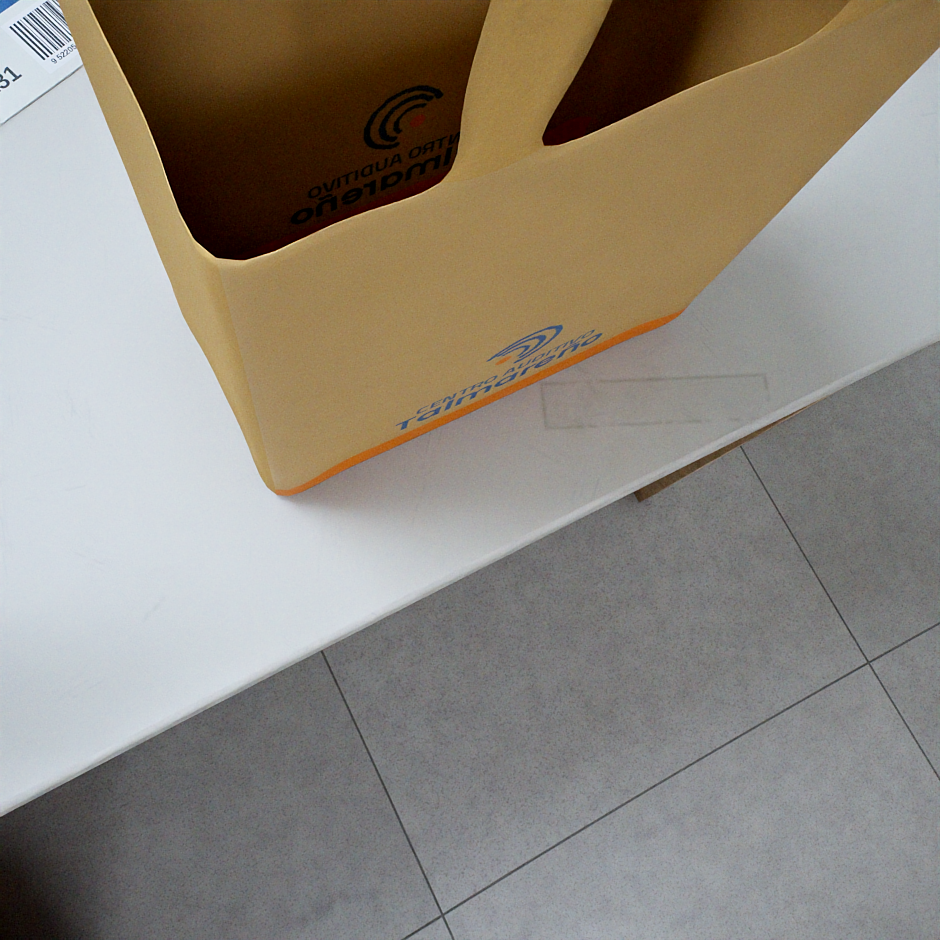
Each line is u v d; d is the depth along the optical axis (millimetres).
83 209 358
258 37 241
